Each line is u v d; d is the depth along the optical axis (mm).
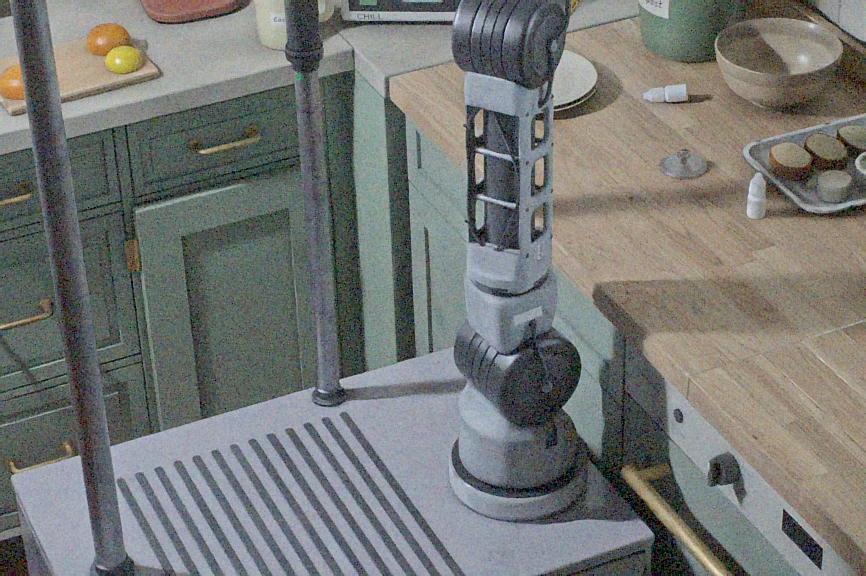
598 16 3457
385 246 3500
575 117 3152
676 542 2828
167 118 3355
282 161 3491
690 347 2642
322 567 2750
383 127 3360
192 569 2752
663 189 2968
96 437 2617
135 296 3496
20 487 2910
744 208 2918
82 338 2536
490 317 2685
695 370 2600
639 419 2816
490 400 2759
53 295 3425
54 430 3557
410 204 3411
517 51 2481
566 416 2795
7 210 3313
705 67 3273
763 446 2469
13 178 3288
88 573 2754
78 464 2950
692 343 2649
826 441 2473
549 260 2689
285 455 2949
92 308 3470
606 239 2861
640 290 2754
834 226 2871
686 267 2797
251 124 3428
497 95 2538
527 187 2590
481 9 2508
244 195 3463
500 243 2641
